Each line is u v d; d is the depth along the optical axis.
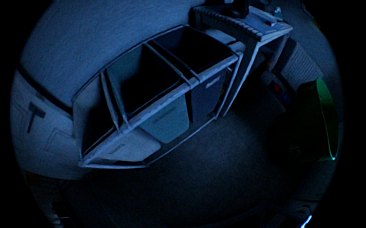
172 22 0.485
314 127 0.269
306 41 0.350
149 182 0.926
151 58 0.526
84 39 0.284
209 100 0.615
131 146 0.478
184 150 1.009
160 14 0.409
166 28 0.502
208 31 0.663
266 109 1.030
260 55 0.794
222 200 0.770
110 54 0.440
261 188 0.726
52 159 0.347
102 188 0.918
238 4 0.289
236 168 0.871
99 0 0.179
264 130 0.951
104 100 0.555
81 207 0.771
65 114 0.335
